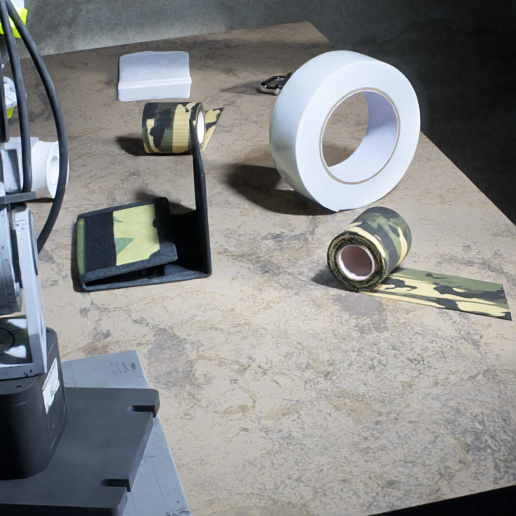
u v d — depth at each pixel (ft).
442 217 3.708
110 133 4.444
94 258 3.504
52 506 2.513
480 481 2.608
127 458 2.641
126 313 3.317
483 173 6.274
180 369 3.063
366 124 4.379
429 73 6.015
